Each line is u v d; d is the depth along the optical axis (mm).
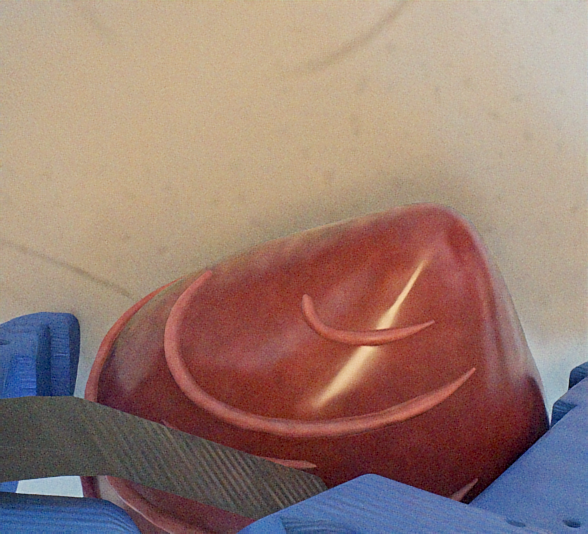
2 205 193
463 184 193
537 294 195
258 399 158
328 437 158
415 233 158
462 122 192
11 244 194
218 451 132
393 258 157
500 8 190
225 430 159
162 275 194
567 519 144
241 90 191
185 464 126
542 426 171
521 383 166
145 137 192
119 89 191
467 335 159
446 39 191
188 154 192
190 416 161
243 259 167
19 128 192
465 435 161
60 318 182
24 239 194
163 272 194
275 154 193
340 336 157
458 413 160
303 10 190
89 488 173
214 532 162
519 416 166
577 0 190
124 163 193
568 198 193
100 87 191
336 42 191
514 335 165
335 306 158
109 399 168
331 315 158
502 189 193
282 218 194
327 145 192
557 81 191
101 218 193
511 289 195
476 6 190
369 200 193
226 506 122
